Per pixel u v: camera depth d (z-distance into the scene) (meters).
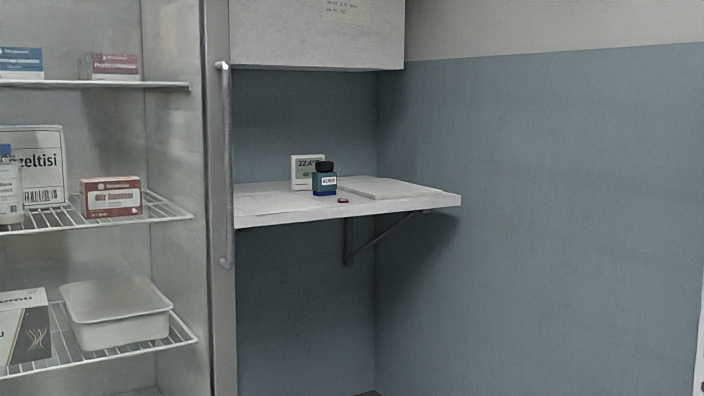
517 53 1.590
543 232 1.558
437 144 1.890
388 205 1.627
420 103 1.946
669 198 1.268
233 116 1.901
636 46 1.305
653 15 1.270
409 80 1.986
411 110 1.989
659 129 1.275
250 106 1.924
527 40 1.559
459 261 1.842
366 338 2.261
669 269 1.279
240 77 1.895
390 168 2.113
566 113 1.472
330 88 2.052
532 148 1.569
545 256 1.558
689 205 1.233
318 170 1.705
